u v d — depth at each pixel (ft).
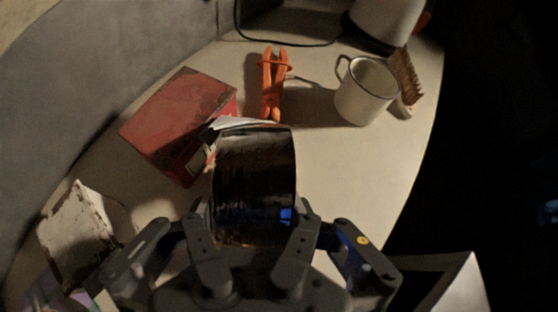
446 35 3.163
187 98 0.729
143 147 0.667
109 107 0.938
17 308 0.637
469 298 0.783
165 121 0.698
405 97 0.989
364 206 0.870
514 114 3.232
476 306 0.749
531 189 3.360
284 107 1.031
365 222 0.848
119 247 0.564
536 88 1.953
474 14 2.040
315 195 0.889
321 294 0.237
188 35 1.021
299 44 1.179
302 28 1.275
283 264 0.258
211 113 0.705
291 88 1.073
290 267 0.253
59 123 0.721
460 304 0.781
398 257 1.804
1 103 0.398
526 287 1.591
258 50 1.178
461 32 2.720
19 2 0.249
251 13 1.247
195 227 0.377
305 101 1.045
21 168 0.626
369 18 1.025
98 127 0.954
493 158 4.133
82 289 0.515
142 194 0.893
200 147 0.766
